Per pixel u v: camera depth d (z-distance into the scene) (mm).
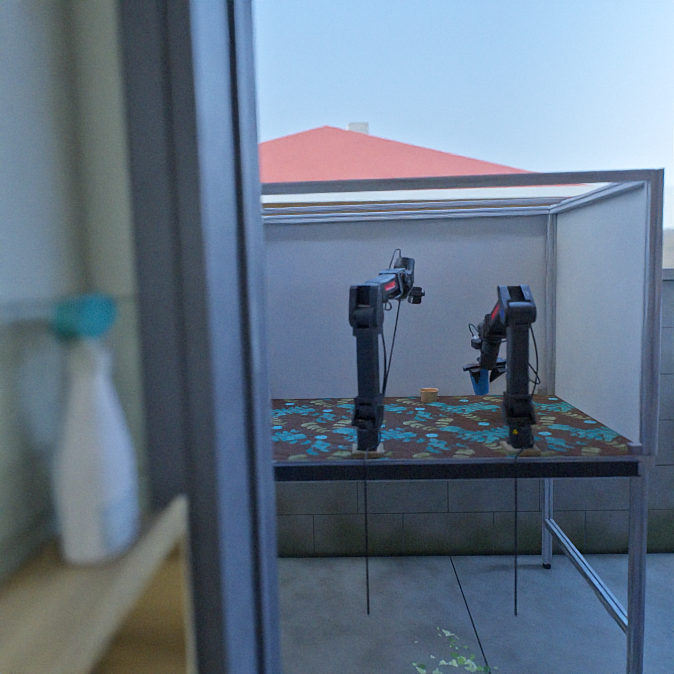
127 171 592
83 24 589
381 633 1874
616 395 1662
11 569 465
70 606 412
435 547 2380
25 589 437
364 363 1507
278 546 2403
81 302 464
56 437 540
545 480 2214
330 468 1459
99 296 500
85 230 609
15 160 486
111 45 590
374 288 1477
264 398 915
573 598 2043
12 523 468
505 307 1479
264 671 828
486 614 1962
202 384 620
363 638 1851
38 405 511
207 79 625
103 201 607
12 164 481
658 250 1398
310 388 2259
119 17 576
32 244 508
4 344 464
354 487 2366
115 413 507
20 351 486
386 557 2382
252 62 868
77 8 588
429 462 1455
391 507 2369
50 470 528
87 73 594
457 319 2207
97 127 599
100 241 611
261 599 817
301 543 2398
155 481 624
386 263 2197
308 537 2394
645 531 1481
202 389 620
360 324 1498
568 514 2347
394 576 2229
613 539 2351
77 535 470
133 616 582
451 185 1403
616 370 1657
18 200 488
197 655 644
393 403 2132
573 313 1981
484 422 1820
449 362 2225
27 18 509
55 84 555
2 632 383
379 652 1780
